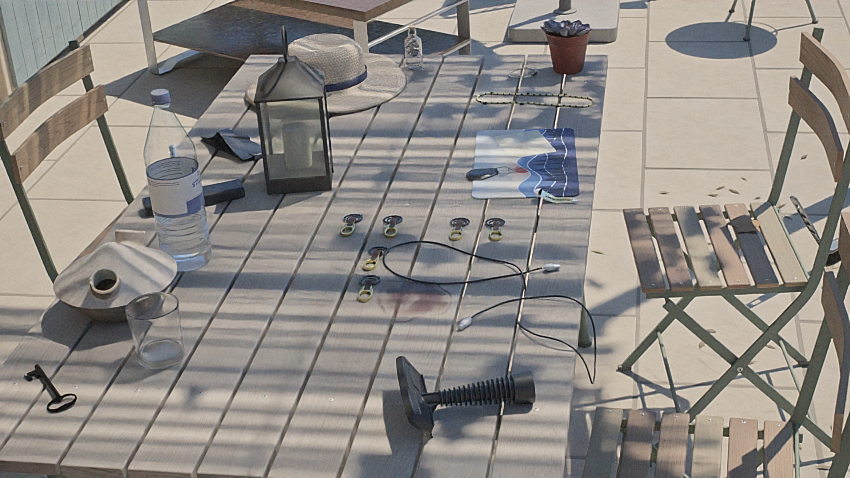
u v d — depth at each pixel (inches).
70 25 215.92
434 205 94.06
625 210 114.77
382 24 200.34
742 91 184.04
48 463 68.24
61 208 163.38
